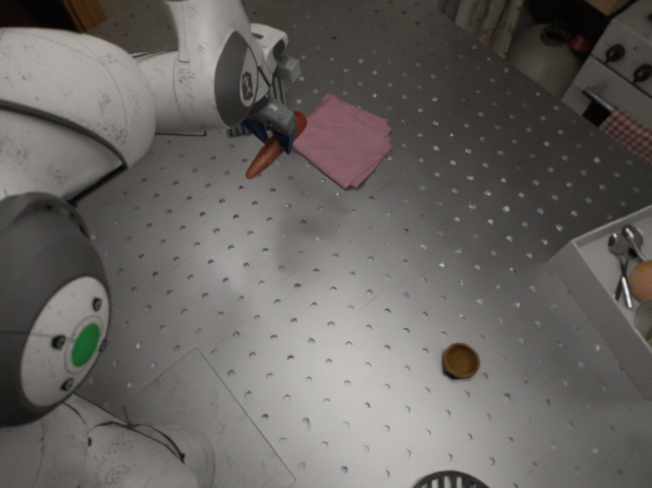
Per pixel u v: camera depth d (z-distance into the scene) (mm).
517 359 911
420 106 1163
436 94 1178
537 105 1163
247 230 1025
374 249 1006
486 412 871
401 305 955
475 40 1252
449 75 1203
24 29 305
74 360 246
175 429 792
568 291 977
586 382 893
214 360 912
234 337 930
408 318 944
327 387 890
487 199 1055
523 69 1614
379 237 1018
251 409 875
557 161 1096
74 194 1063
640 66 1129
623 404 876
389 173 1084
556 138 1122
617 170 1085
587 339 926
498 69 1211
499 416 869
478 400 880
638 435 855
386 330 935
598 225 1028
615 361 909
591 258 961
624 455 841
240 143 1119
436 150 1124
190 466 722
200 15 534
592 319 933
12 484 313
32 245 234
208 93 538
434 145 1115
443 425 862
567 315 946
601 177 1078
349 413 871
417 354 915
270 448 831
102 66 325
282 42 693
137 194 1063
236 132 1113
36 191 278
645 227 989
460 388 889
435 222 1032
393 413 871
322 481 826
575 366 905
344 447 848
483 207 1047
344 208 1047
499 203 1051
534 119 1146
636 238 963
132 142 355
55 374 238
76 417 416
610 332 898
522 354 915
